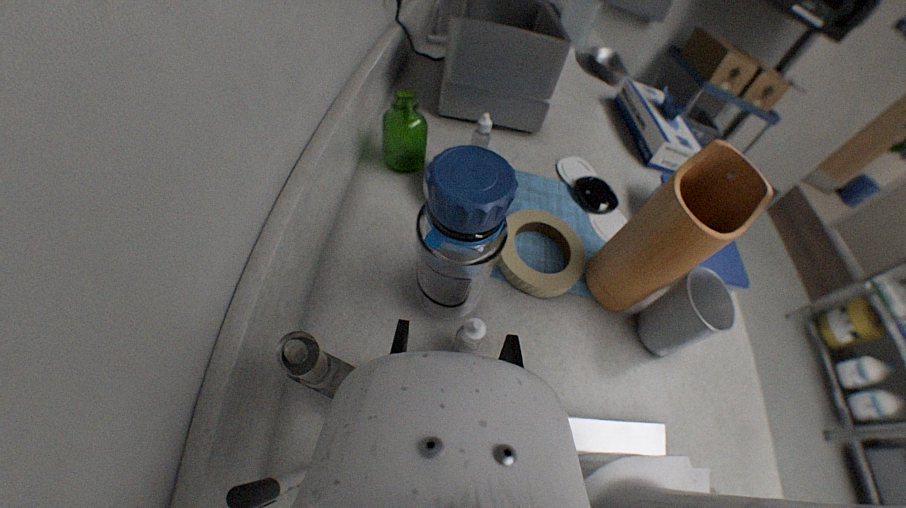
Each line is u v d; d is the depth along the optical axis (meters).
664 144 0.452
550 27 0.424
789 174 1.678
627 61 1.487
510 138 0.484
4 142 0.050
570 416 0.262
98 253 0.090
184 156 0.134
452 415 0.066
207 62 0.130
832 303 1.355
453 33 0.364
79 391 0.081
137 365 0.114
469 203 0.170
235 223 0.196
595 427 0.256
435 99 0.522
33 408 0.062
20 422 0.057
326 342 0.290
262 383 0.218
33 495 0.058
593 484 0.168
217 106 0.150
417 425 0.064
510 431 0.065
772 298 1.522
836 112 1.189
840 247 1.946
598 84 0.662
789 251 1.813
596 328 0.327
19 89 0.051
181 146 0.130
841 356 1.239
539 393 0.080
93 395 0.087
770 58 1.182
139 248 0.113
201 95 0.134
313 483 0.056
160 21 0.092
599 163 0.483
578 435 0.252
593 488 0.167
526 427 0.067
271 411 0.235
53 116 0.062
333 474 0.056
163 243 0.129
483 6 0.494
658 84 1.552
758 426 0.269
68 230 0.076
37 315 0.065
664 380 0.299
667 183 0.237
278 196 0.255
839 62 0.969
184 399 0.149
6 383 0.055
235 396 0.178
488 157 0.189
